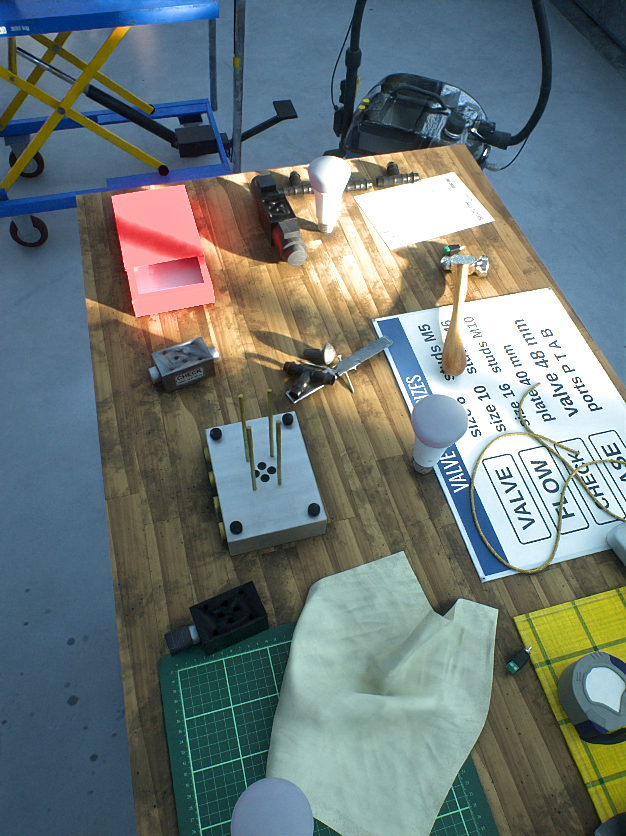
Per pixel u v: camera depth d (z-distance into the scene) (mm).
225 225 1084
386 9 3350
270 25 3212
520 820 619
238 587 696
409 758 641
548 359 941
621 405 899
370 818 612
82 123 1975
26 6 1686
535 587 750
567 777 641
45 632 1530
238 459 780
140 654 692
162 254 986
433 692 672
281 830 495
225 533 743
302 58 3045
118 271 1014
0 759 1380
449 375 907
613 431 874
